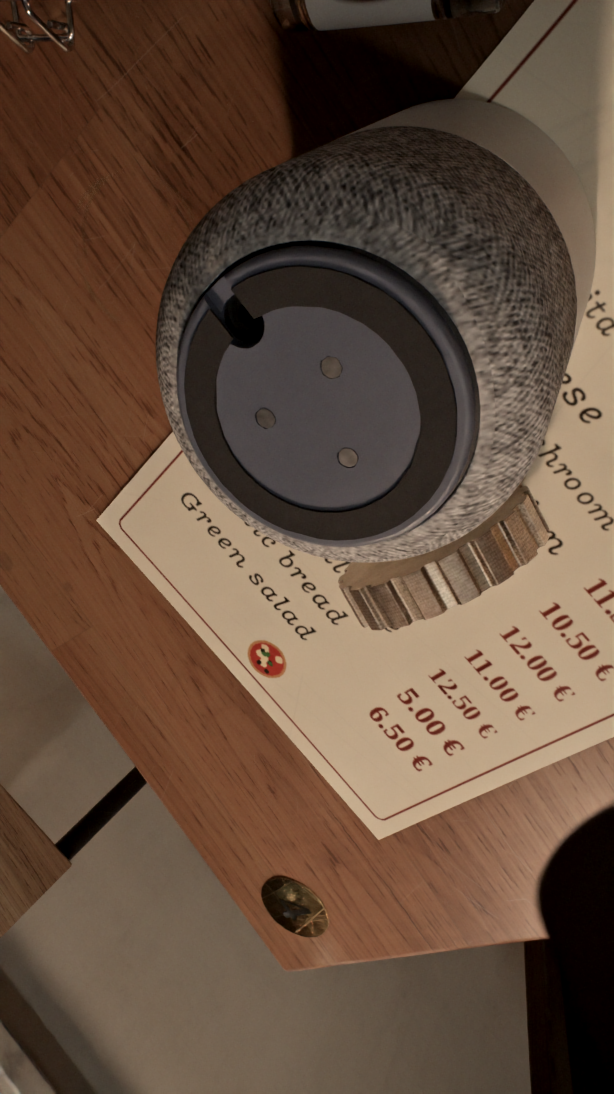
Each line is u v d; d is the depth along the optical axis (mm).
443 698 352
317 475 188
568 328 195
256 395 183
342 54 263
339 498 189
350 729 384
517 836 368
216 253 174
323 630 365
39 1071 756
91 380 365
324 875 438
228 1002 944
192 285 179
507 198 181
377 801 396
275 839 444
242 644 391
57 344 365
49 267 349
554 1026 734
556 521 296
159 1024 876
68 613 440
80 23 298
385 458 179
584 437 279
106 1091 812
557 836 358
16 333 372
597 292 258
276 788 426
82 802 913
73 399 374
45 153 326
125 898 905
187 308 182
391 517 186
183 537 379
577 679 319
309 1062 990
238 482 196
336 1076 1009
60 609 442
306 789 416
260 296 169
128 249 328
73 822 897
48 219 339
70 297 351
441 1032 1165
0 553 444
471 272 160
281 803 429
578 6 232
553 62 239
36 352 372
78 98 310
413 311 160
